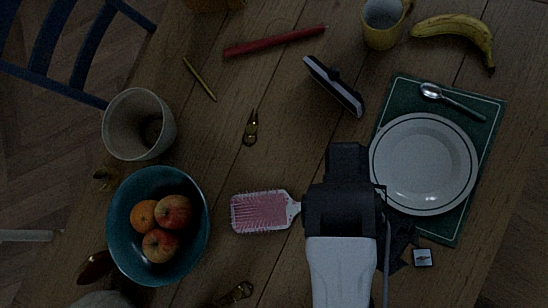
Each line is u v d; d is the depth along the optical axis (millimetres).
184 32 880
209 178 797
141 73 897
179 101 851
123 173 864
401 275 655
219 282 751
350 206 333
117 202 770
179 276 693
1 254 1900
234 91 814
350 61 749
